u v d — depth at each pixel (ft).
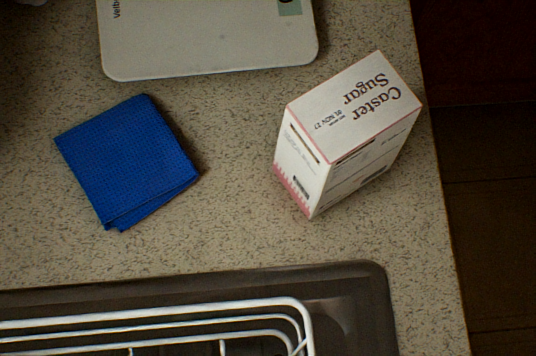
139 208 3.152
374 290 3.144
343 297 3.130
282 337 3.006
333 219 3.224
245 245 3.169
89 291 3.063
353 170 2.979
